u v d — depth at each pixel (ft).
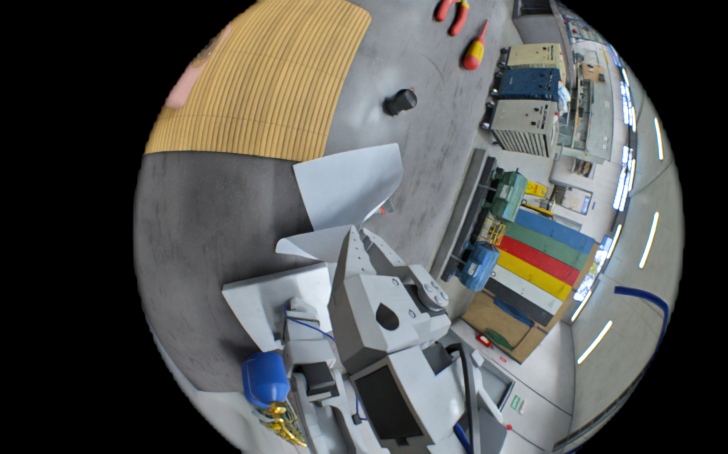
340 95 0.520
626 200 11.163
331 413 0.355
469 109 0.973
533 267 8.490
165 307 0.246
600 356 6.093
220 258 0.447
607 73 5.788
